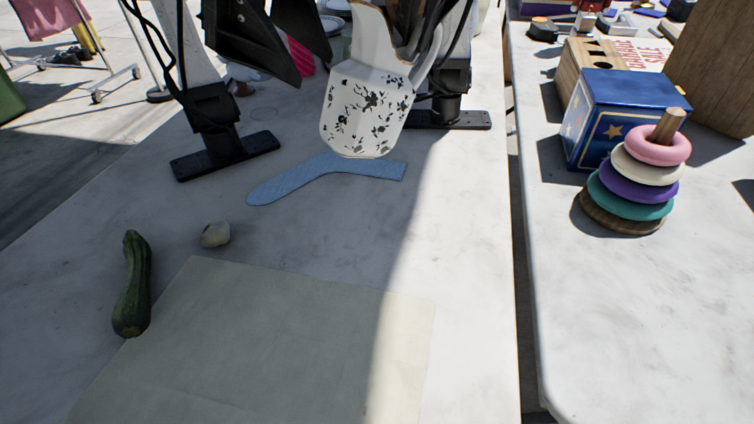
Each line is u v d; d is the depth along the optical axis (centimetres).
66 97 254.8
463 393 39.5
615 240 55.3
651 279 50.0
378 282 50.1
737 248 53.9
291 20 36.4
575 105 68.0
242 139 74.8
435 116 78.3
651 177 50.6
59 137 216.9
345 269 51.8
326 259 53.2
